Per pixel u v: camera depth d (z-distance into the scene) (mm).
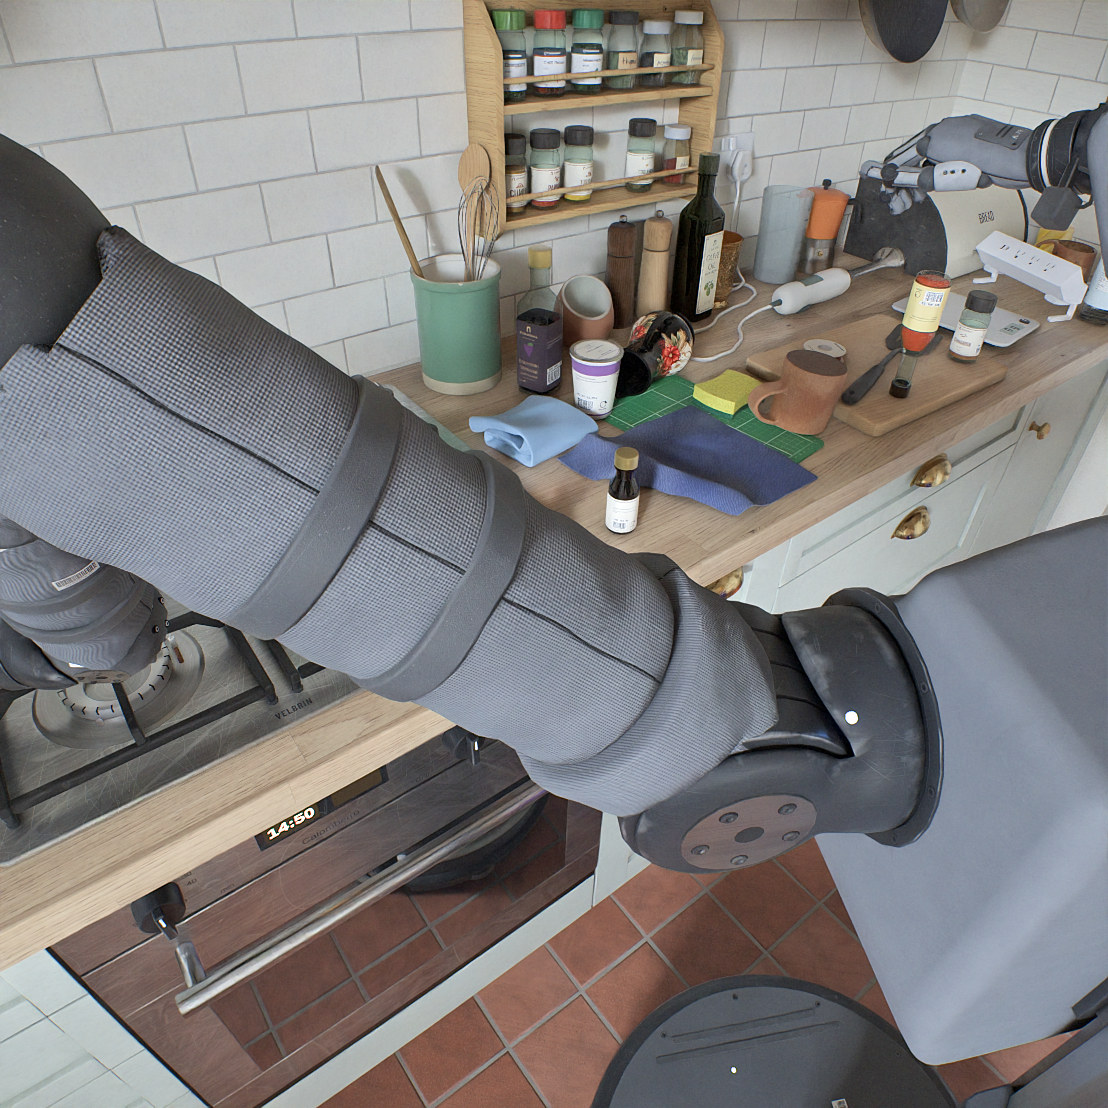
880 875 373
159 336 185
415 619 231
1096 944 306
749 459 968
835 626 348
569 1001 1308
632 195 1199
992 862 287
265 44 834
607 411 1039
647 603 280
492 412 1060
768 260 1576
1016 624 299
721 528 864
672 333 1080
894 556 1317
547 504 893
